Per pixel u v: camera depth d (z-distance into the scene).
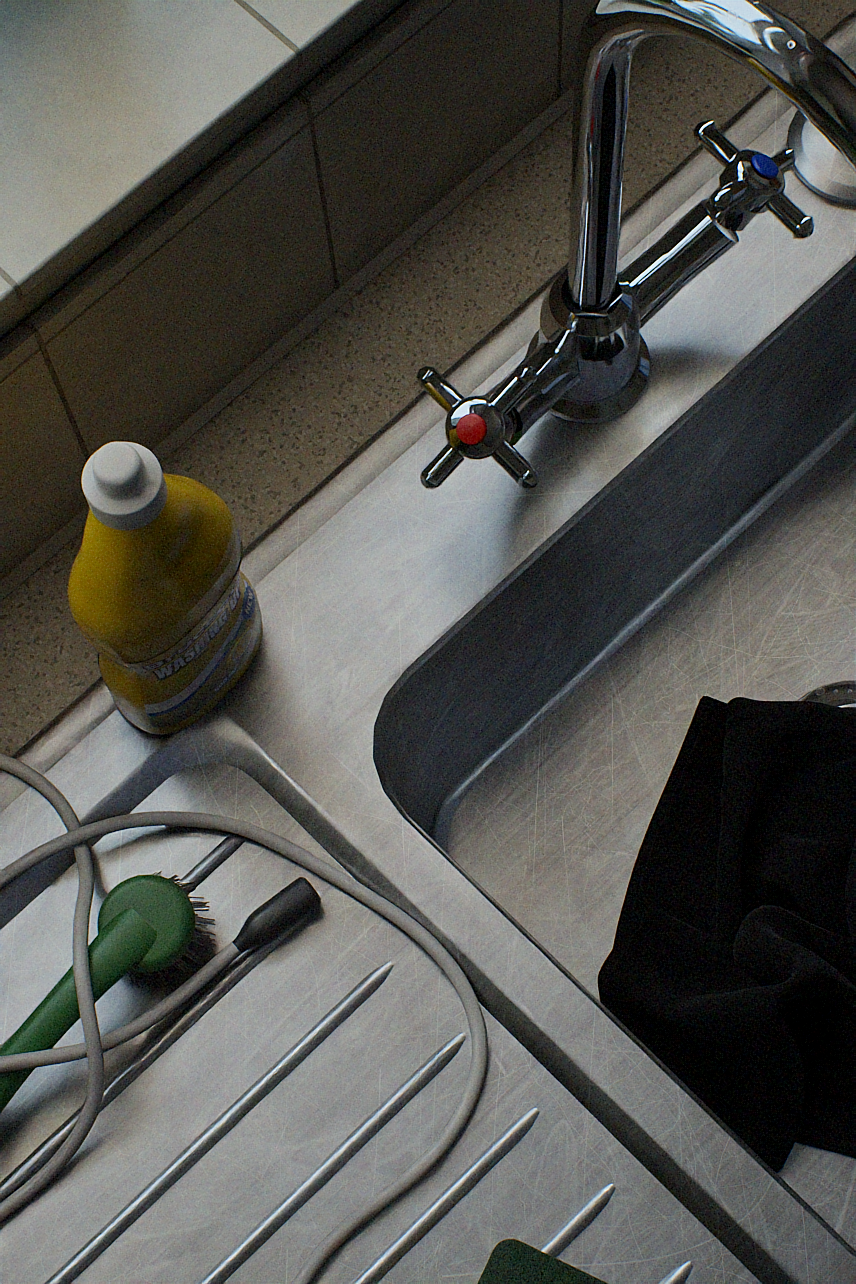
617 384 1.093
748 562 1.268
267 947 1.032
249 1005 1.026
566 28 1.119
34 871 1.046
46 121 0.948
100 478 0.863
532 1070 1.011
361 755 1.057
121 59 0.956
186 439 1.118
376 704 1.066
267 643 1.078
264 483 1.109
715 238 1.065
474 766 1.229
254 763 1.061
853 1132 1.157
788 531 1.273
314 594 1.086
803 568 1.265
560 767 1.232
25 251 0.927
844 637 1.250
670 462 1.134
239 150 0.981
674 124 1.169
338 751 1.059
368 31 1.001
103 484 0.865
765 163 1.047
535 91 1.143
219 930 1.038
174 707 1.028
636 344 1.079
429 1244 0.987
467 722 1.175
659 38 1.187
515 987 1.017
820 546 1.269
